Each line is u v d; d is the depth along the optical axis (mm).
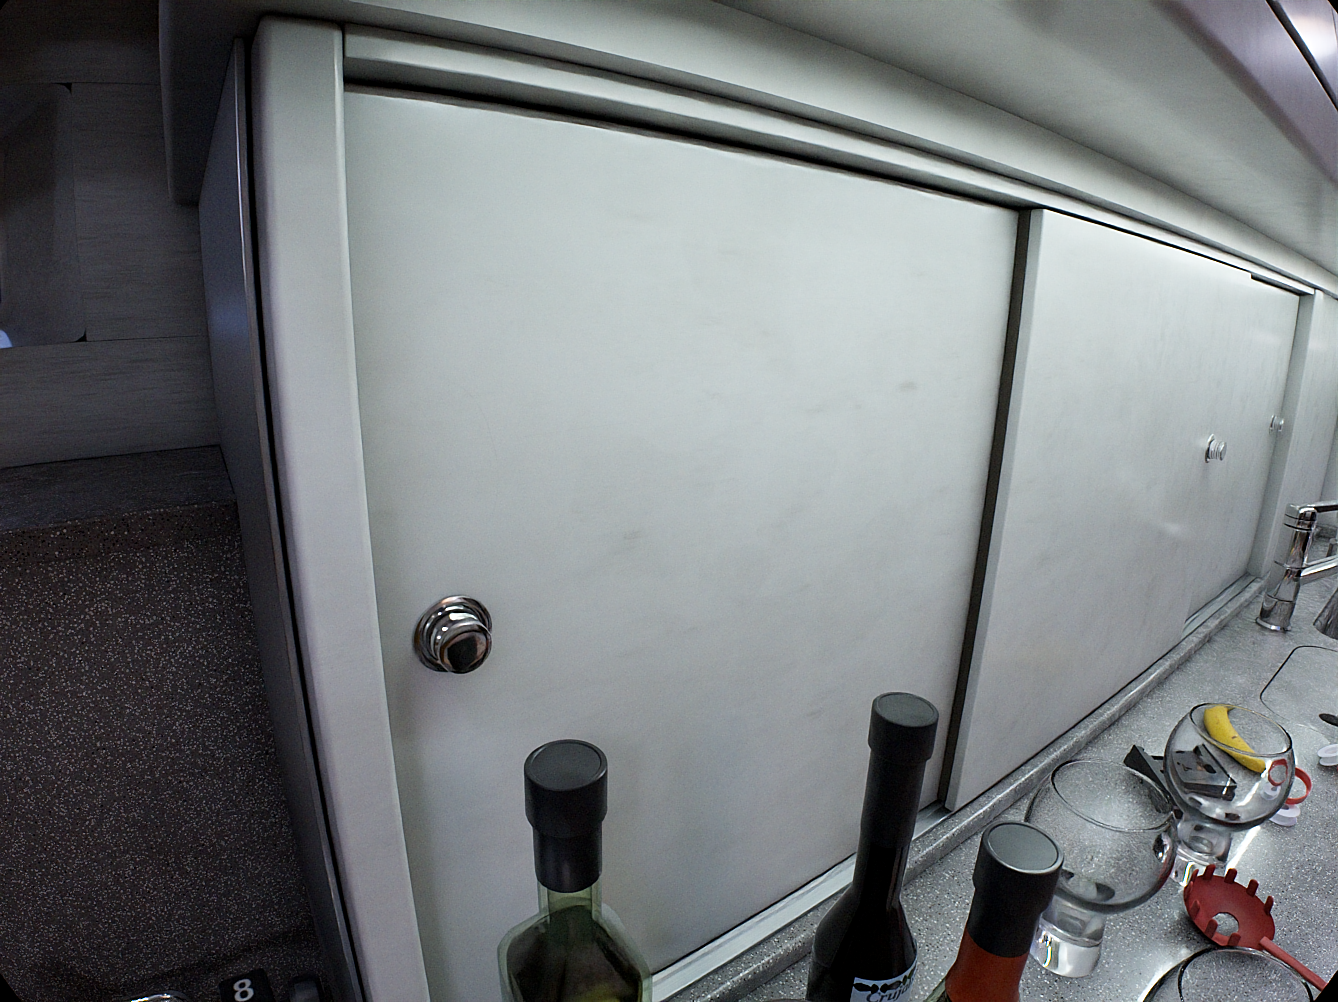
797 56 315
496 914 378
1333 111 337
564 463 340
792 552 452
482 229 292
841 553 482
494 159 288
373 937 308
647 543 381
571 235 316
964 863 606
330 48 223
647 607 391
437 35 242
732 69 297
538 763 270
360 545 269
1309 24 291
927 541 541
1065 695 736
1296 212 620
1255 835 612
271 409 268
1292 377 1157
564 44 254
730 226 366
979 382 536
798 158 394
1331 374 1375
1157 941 505
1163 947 499
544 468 335
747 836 493
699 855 467
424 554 309
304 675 300
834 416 447
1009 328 539
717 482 401
